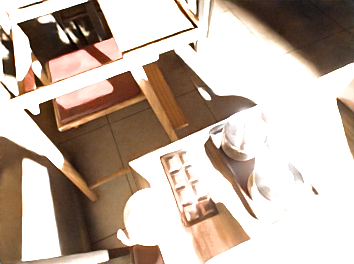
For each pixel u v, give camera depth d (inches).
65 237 32.10
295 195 12.09
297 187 12.26
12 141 29.00
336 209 13.81
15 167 27.42
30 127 21.63
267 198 12.15
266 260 11.65
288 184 12.33
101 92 27.65
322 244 12.98
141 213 11.52
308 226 13.47
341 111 17.01
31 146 33.14
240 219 13.90
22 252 22.89
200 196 14.56
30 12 25.81
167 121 31.39
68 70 29.81
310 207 13.96
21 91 21.13
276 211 13.84
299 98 17.81
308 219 13.65
